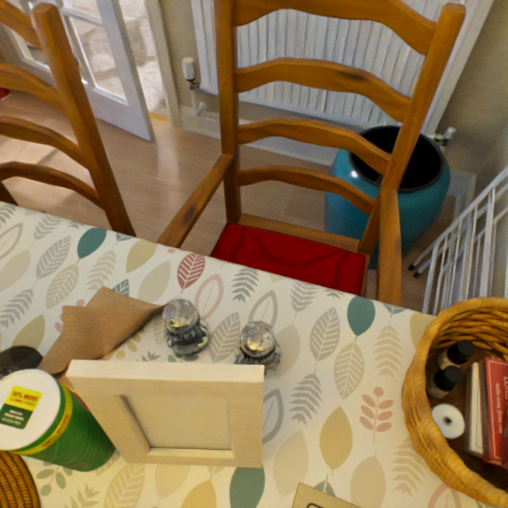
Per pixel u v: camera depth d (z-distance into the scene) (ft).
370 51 4.302
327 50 4.454
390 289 2.485
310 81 2.516
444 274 4.972
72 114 2.463
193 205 2.857
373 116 4.900
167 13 5.051
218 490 1.537
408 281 4.925
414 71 4.284
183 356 1.821
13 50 6.451
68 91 2.341
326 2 2.165
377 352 1.816
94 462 1.495
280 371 1.779
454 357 1.636
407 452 1.600
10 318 1.931
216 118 6.071
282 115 5.672
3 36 6.306
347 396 1.718
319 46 4.450
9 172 3.246
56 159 6.130
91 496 1.530
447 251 5.152
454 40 2.060
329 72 2.439
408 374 1.606
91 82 6.015
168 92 5.999
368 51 4.309
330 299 1.959
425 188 4.001
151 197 5.699
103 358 1.814
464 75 4.412
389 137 4.780
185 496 1.527
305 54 4.578
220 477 1.560
